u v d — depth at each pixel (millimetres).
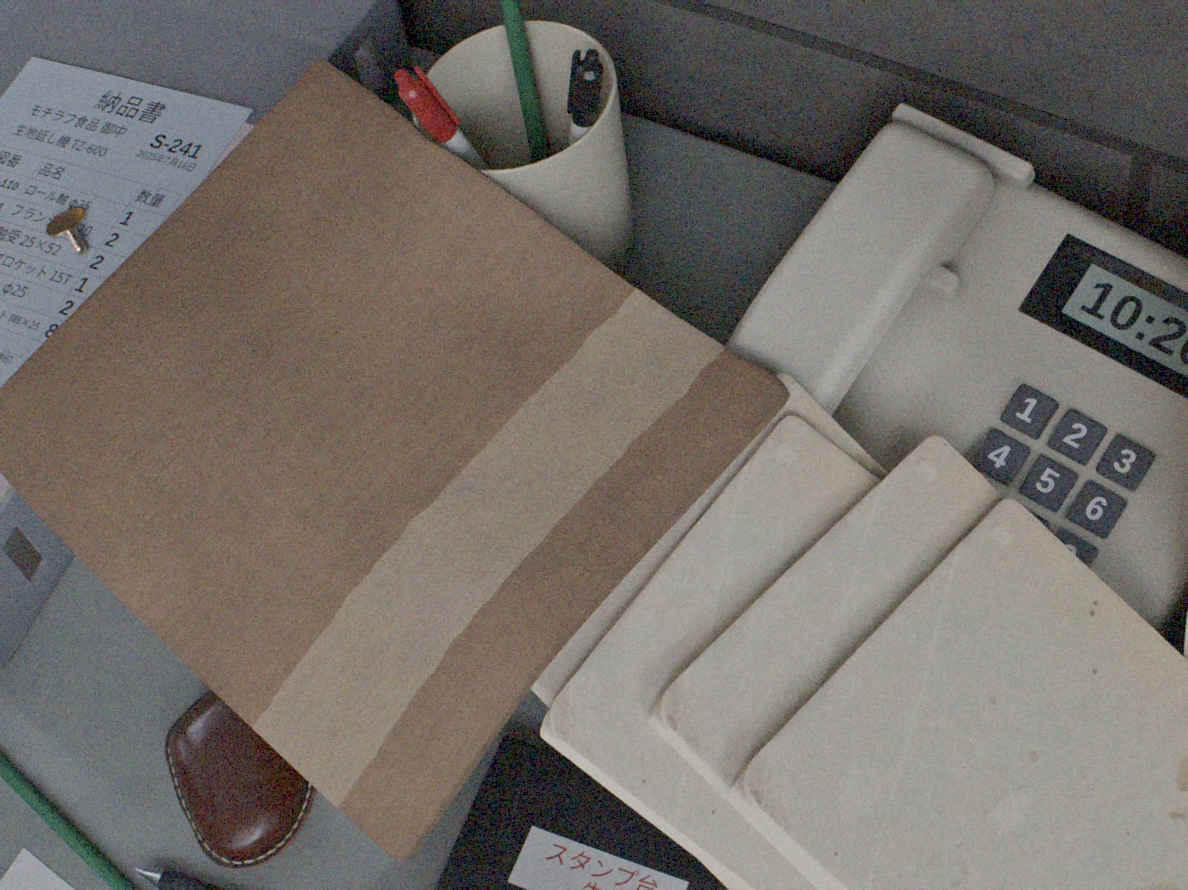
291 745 627
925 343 708
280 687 632
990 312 708
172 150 797
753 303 677
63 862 658
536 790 665
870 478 652
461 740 615
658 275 783
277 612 637
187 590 639
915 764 620
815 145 828
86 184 787
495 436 655
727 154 812
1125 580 683
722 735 615
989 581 640
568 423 655
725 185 805
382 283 673
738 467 650
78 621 701
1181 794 644
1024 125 759
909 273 678
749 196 803
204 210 693
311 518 645
